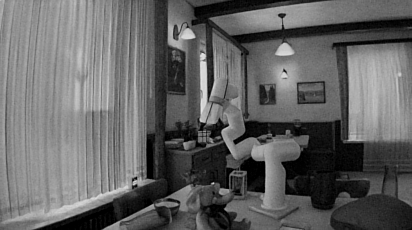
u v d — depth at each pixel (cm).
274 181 107.6
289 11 354.4
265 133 503.7
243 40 476.5
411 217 64.4
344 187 127.8
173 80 289.6
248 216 104.7
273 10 354.2
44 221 121.7
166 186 144.1
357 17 353.8
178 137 294.3
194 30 347.6
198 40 357.8
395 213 65.7
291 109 488.0
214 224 85.0
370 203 73.8
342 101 423.4
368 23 366.1
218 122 123.2
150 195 137.1
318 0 278.8
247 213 108.1
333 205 104.1
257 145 134.3
